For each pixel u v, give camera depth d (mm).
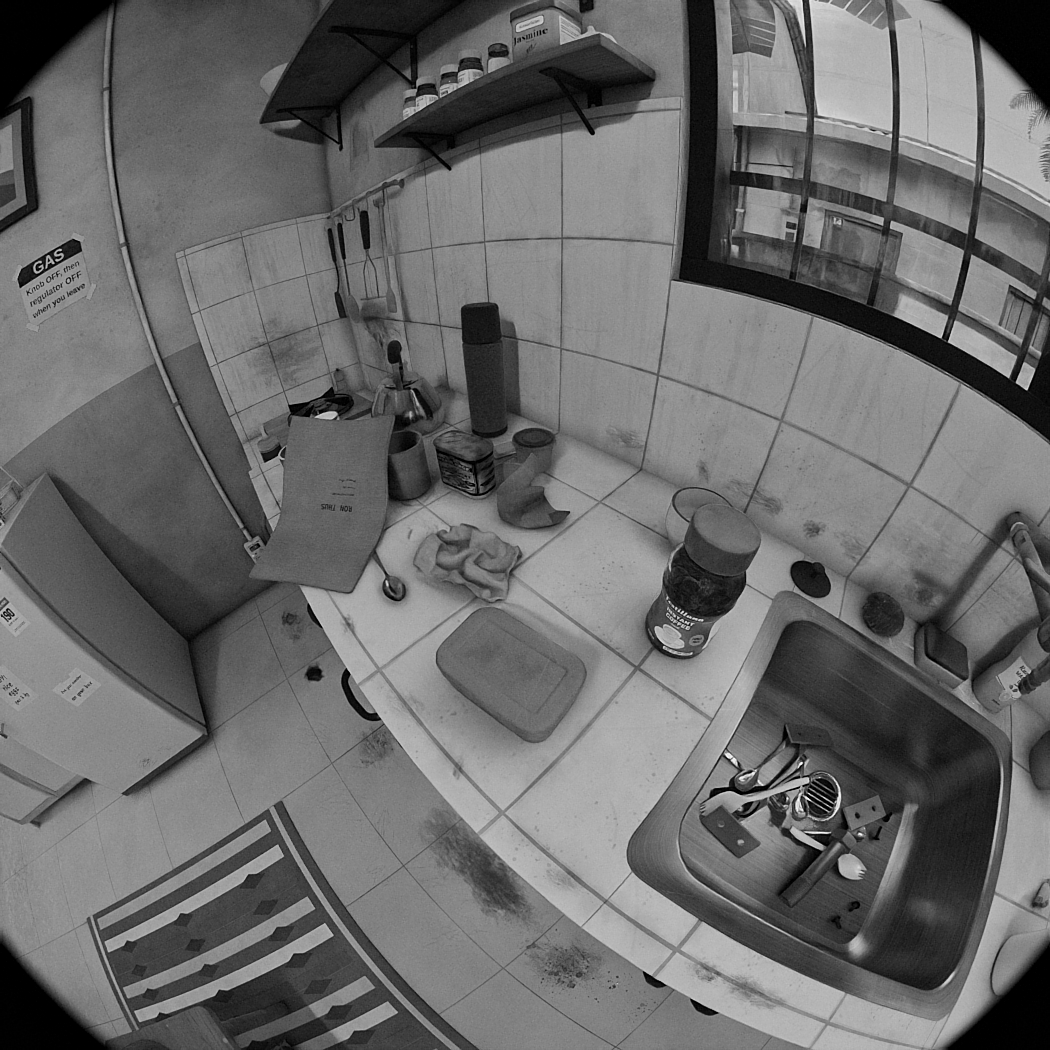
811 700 426
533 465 541
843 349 306
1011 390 165
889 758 332
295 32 331
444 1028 350
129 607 818
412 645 389
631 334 512
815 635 391
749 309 367
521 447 593
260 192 696
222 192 607
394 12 223
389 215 725
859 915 186
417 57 365
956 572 284
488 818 257
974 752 209
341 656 375
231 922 458
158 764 723
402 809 844
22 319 292
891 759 329
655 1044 286
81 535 660
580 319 560
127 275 529
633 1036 318
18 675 303
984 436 205
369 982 431
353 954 490
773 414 418
